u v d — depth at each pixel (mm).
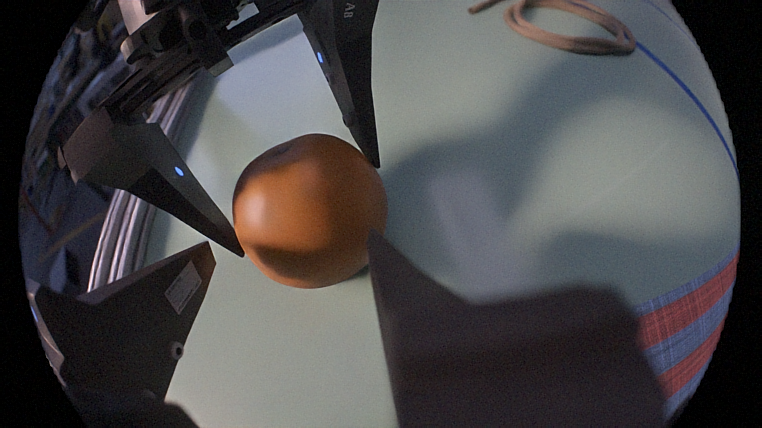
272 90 291
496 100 212
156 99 106
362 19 106
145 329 72
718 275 95
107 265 191
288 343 145
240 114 280
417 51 274
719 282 93
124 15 75
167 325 82
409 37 295
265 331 151
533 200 160
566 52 235
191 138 283
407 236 165
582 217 147
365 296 152
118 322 62
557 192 159
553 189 161
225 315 161
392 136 211
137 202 213
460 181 178
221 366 144
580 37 224
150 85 98
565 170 166
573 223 147
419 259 157
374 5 102
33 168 2372
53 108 1104
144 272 79
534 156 176
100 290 64
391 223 172
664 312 104
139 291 72
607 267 129
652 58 215
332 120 236
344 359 136
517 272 141
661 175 146
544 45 247
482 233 157
